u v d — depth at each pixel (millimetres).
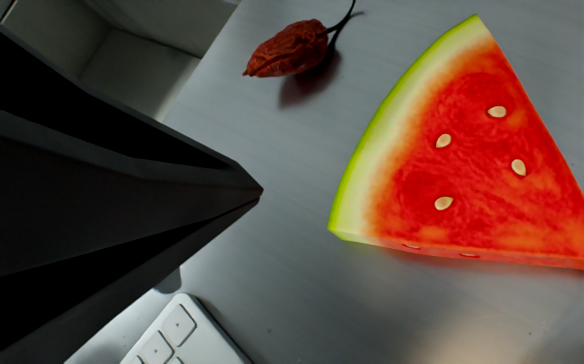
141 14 538
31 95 67
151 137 81
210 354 208
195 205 73
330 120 236
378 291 197
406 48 233
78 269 63
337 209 196
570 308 162
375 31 244
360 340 192
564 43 199
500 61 188
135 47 647
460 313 180
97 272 63
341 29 253
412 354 181
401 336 186
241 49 278
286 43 233
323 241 215
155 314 237
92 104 73
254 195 91
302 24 237
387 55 236
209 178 76
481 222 169
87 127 75
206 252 238
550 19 206
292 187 231
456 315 180
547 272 171
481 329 174
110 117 76
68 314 57
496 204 169
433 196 181
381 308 193
